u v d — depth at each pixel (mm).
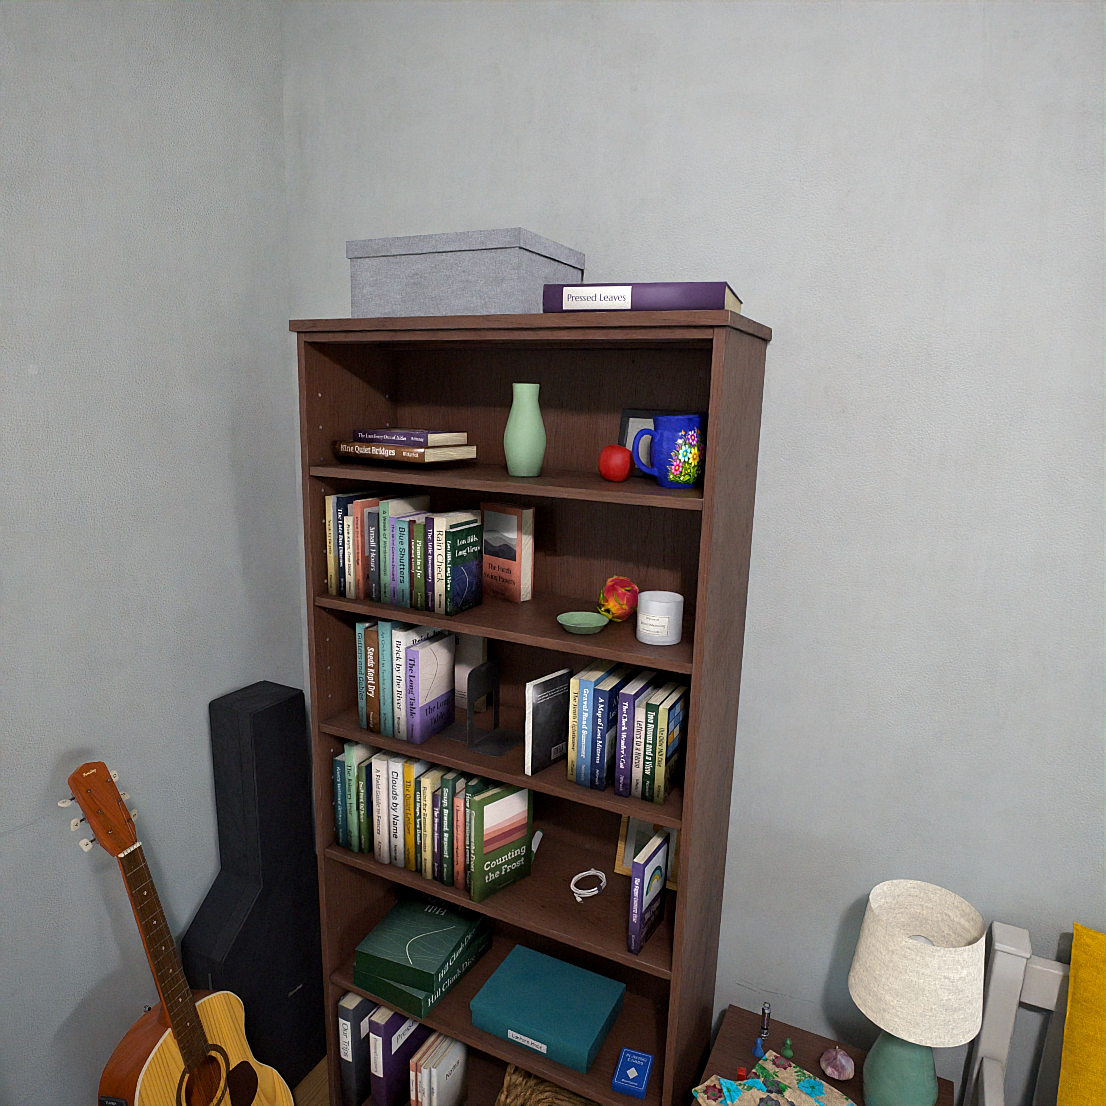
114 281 1499
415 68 1645
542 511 1659
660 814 1337
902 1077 1274
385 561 1556
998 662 1342
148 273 1561
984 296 1260
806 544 1454
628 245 1507
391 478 1467
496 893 1586
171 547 1683
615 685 1400
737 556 1384
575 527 1631
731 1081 1360
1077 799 1322
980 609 1341
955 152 1243
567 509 1632
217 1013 1546
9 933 1452
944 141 1247
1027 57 1179
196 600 1757
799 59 1320
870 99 1283
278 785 1829
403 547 1525
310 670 1642
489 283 1324
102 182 1454
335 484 1627
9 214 1316
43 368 1398
